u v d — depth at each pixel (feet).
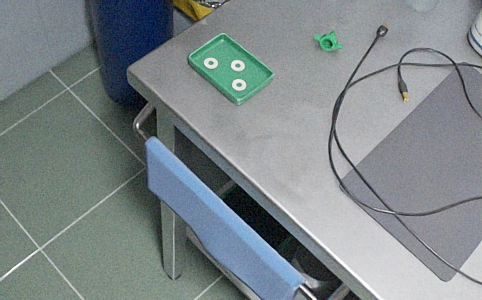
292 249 4.228
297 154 2.267
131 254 5.138
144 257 5.128
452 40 2.607
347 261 2.052
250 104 2.378
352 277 2.035
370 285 2.009
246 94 2.339
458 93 2.434
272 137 2.302
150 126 5.808
